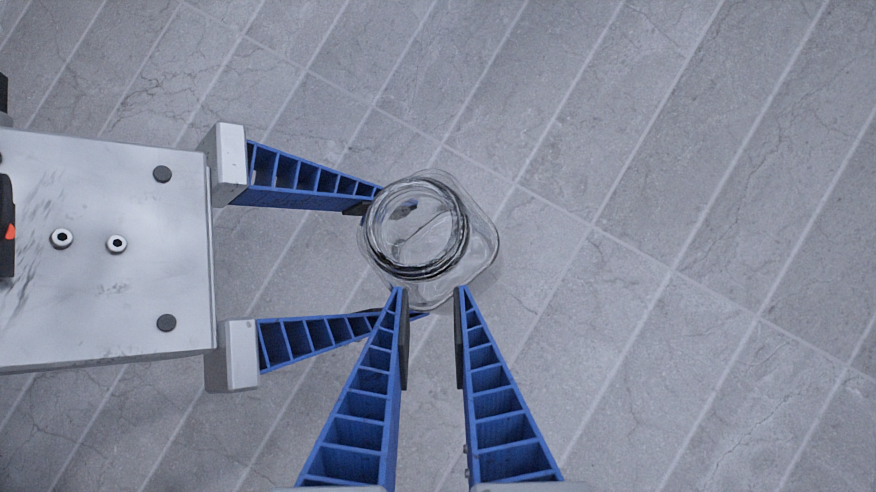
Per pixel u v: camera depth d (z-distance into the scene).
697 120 0.406
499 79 0.428
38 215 0.170
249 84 0.454
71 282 0.172
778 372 0.381
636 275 0.399
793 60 0.402
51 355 0.165
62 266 0.171
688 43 0.413
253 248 0.438
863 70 0.396
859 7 0.401
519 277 0.409
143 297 0.183
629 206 0.405
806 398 0.377
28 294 0.164
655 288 0.397
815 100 0.397
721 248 0.394
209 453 0.424
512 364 0.403
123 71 0.469
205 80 0.459
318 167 0.244
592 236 0.406
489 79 0.429
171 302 0.188
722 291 0.391
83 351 0.170
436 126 0.430
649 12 0.419
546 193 0.414
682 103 0.409
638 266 0.400
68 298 0.170
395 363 0.164
